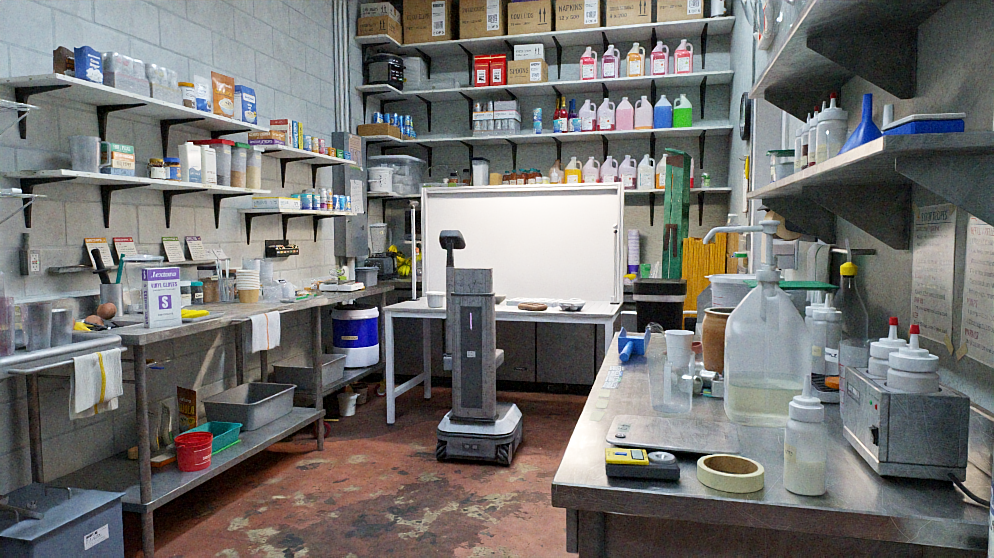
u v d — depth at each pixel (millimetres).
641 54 5161
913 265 1420
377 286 4834
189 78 3514
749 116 3955
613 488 939
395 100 5874
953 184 899
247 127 3569
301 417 3591
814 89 2031
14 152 2567
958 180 897
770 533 984
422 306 4192
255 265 3640
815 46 1484
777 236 2370
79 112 2850
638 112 5225
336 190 5054
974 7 1160
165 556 2533
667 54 5119
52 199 2730
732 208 4976
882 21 1368
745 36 4334
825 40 1478
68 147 2799
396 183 5608
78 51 2566
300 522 2822
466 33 5473
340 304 4976
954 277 1225
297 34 4545
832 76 1859
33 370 1925
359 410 4587
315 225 4790
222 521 2837
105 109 2939
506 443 3492
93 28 2915
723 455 1001
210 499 3072
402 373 5337
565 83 5267
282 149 3906
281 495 3113
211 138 3685
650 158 5279
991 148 822
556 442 3867
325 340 4985
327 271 5002
